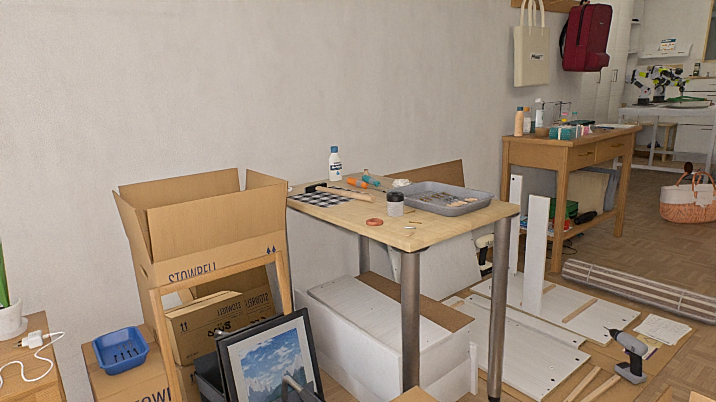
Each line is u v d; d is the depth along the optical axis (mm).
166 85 1425
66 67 1252
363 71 1907
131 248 1404
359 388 1540
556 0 2698
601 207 2836
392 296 1705
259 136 1660
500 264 1386
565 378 1611
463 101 2357
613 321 1960
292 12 1650
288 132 1734
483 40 2366
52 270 1322
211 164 1565
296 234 1846
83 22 1257
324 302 1670
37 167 1253
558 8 2728
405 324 1163
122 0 1306
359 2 1828
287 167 1760
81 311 1392
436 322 1511
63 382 1397
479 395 1571
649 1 5471
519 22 2536
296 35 1678
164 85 1421
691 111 3826
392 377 1312
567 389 1574
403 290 1140
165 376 1237
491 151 2598
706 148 5105
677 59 5362
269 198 1320
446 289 2282
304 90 1743
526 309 2080
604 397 1528
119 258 1433
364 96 1935
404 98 2086
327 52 1777
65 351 1385
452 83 2276
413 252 1088
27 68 1198
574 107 3120
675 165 5159
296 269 1879
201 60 1478
